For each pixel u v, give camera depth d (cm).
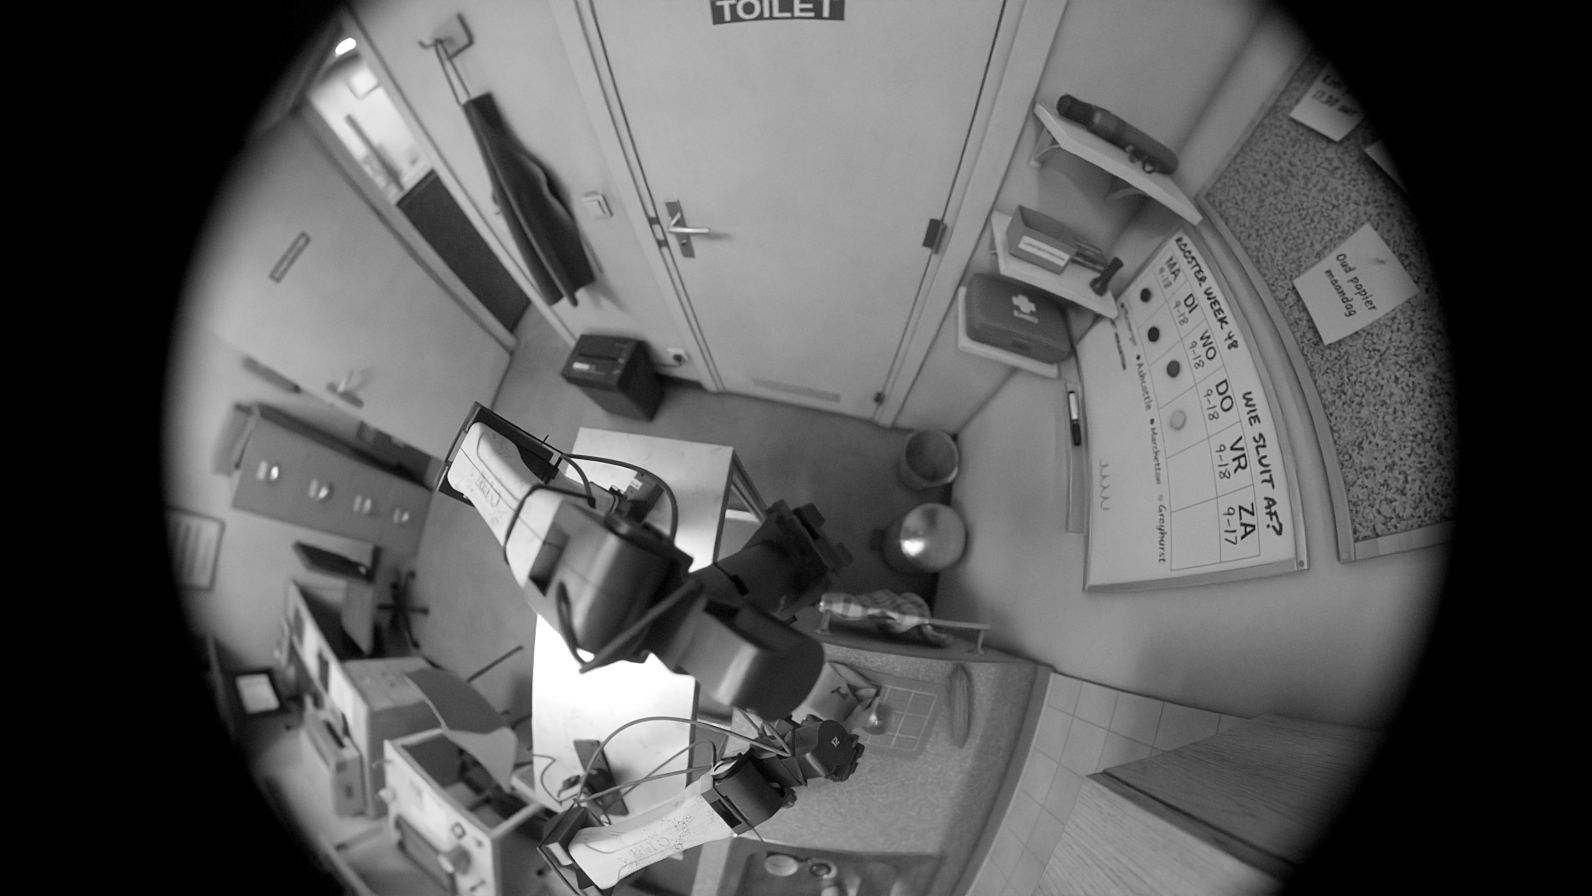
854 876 50.5
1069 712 43.8
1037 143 43.9
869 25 32.1
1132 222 48.3
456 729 56.6
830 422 177.3
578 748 48.2
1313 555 12.3
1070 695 45.9
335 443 97.0
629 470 70.8
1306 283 12.8
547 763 46.3
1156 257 42.0
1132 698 31.8
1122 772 12.1
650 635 18.5
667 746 51.3
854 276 94.9
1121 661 38.4
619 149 60.5
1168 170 29.5
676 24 32.9
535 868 62.8
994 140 46.5
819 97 48.1
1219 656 20.9
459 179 61.0
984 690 58.1
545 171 65.3
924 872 40.6
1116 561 47.8
